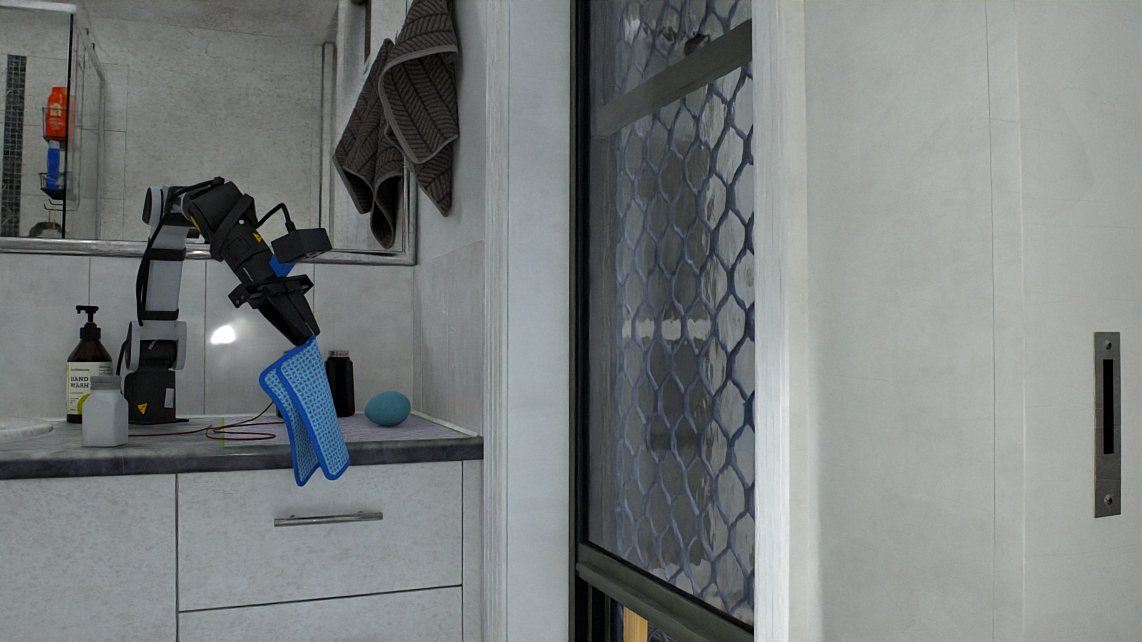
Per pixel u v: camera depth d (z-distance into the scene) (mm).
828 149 574
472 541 1318
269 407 1654
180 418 1578
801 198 593
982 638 448
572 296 1237
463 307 1398
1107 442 451
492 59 1248
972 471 458
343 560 1240
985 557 448
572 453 1229
